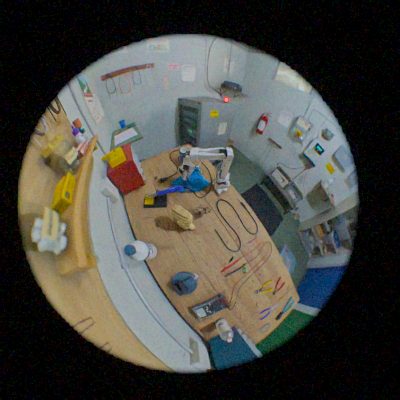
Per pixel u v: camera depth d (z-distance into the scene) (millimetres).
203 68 579
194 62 470
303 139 672
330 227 530
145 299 204
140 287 250
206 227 466
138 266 340
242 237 439
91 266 83
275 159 1431
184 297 319
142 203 520
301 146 801
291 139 907
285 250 587
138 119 1011
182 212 328
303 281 708
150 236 445
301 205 1216
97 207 267
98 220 246
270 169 1659
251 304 272
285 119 781
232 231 454
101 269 154
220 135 1285
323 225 715
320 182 703
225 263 388
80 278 72
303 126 549
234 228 461
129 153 428
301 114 484
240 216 488
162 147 1671
